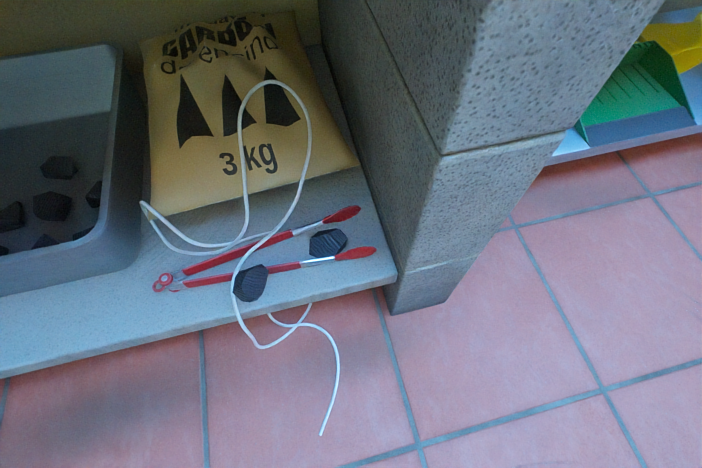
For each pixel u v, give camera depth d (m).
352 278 0.440
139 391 0.537
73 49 0.503
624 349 0.561
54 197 0.470
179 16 0.573
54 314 0.421
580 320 0.584
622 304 0.596
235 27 0.477
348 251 0.429
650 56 0.678
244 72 0.429
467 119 0.206
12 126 0.563
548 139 0.246
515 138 0.235
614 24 0.173
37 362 0.398
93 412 0.524
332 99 0.593
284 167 0.423
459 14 0.169
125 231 0.421
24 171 0.521
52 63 0.510
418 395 0.532
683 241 0.652
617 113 0.636
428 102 0.230
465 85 0.183
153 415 0.521
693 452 0.494
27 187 0.507
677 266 0.628
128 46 0.593
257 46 0.454
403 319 0.587
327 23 0.549
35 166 0.525
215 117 0.414
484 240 0.386
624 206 0.689
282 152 0.419
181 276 0.434
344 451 0.498
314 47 0.660
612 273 0.623
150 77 0.452
